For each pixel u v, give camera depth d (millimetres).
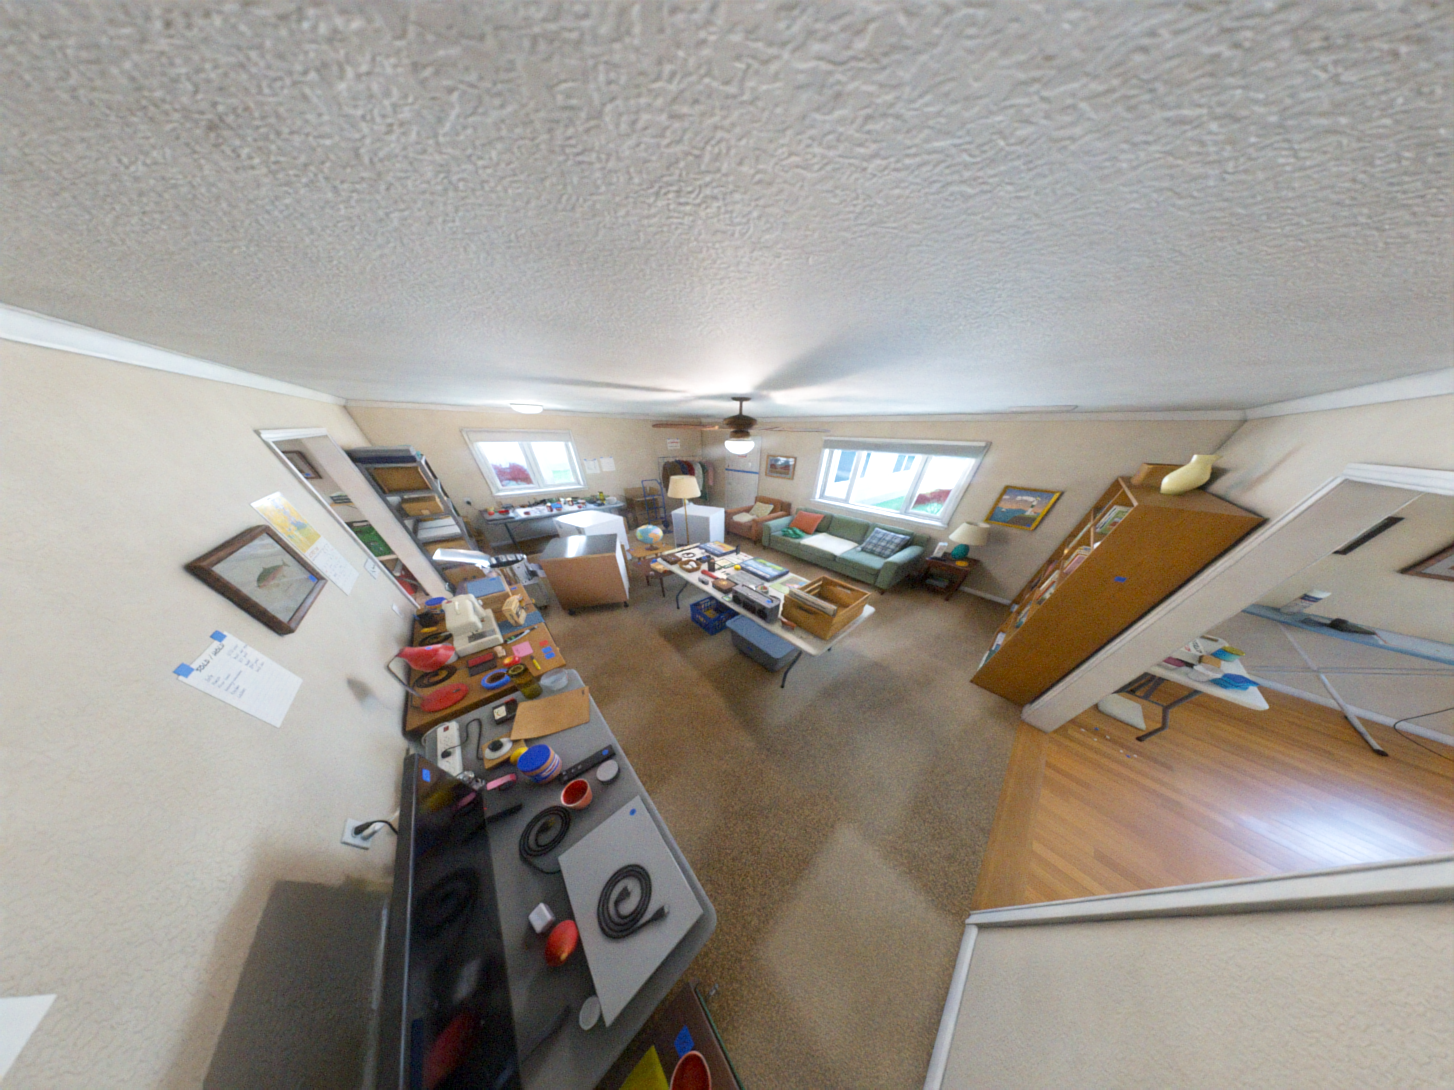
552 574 2529
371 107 205
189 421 982
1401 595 1777
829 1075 853
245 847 561
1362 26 153
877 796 1513
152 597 630
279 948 533
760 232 324
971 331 612
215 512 891
